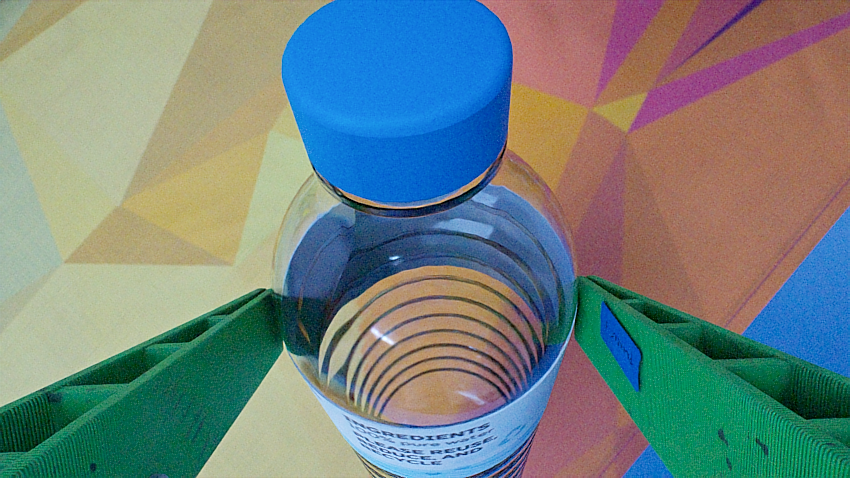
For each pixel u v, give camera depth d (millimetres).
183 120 324
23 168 330
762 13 298
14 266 323
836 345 275
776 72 293
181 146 322
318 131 58
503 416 91
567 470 280
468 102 56
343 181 63
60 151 329
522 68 307
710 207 288
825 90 290
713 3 301
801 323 278
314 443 294
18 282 322
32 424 52
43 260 322
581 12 308
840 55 291
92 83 332
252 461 296
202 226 315
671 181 292
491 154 65
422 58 59
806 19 295
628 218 292
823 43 292
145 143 324
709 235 287
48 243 323
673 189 291
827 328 277
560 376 286
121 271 316
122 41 334
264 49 324
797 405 54
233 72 324
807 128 288
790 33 295
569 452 281
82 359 312
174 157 321
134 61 331
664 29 302
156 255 315
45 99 334
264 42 324
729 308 281
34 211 326
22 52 340
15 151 332
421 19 63
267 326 96
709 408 54
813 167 286
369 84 57
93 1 339
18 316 319
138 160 323
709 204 288
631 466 278
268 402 299
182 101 325
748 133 291
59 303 318
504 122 64
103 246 319
